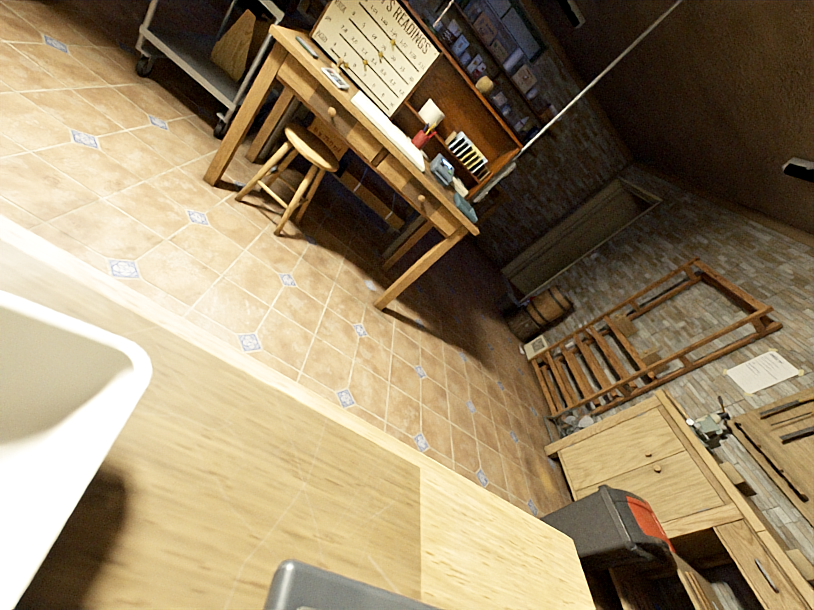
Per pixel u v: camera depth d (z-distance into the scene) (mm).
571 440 2395
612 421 2259
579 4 2913
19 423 86
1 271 103
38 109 1216
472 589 155
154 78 1852
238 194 1690
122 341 97
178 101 1881
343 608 100
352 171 2327
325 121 1464
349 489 142
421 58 1641
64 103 1314
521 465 2126
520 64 3984
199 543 97
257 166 2060
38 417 88
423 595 137
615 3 2488
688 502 1748
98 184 1203
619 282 3569
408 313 2292
